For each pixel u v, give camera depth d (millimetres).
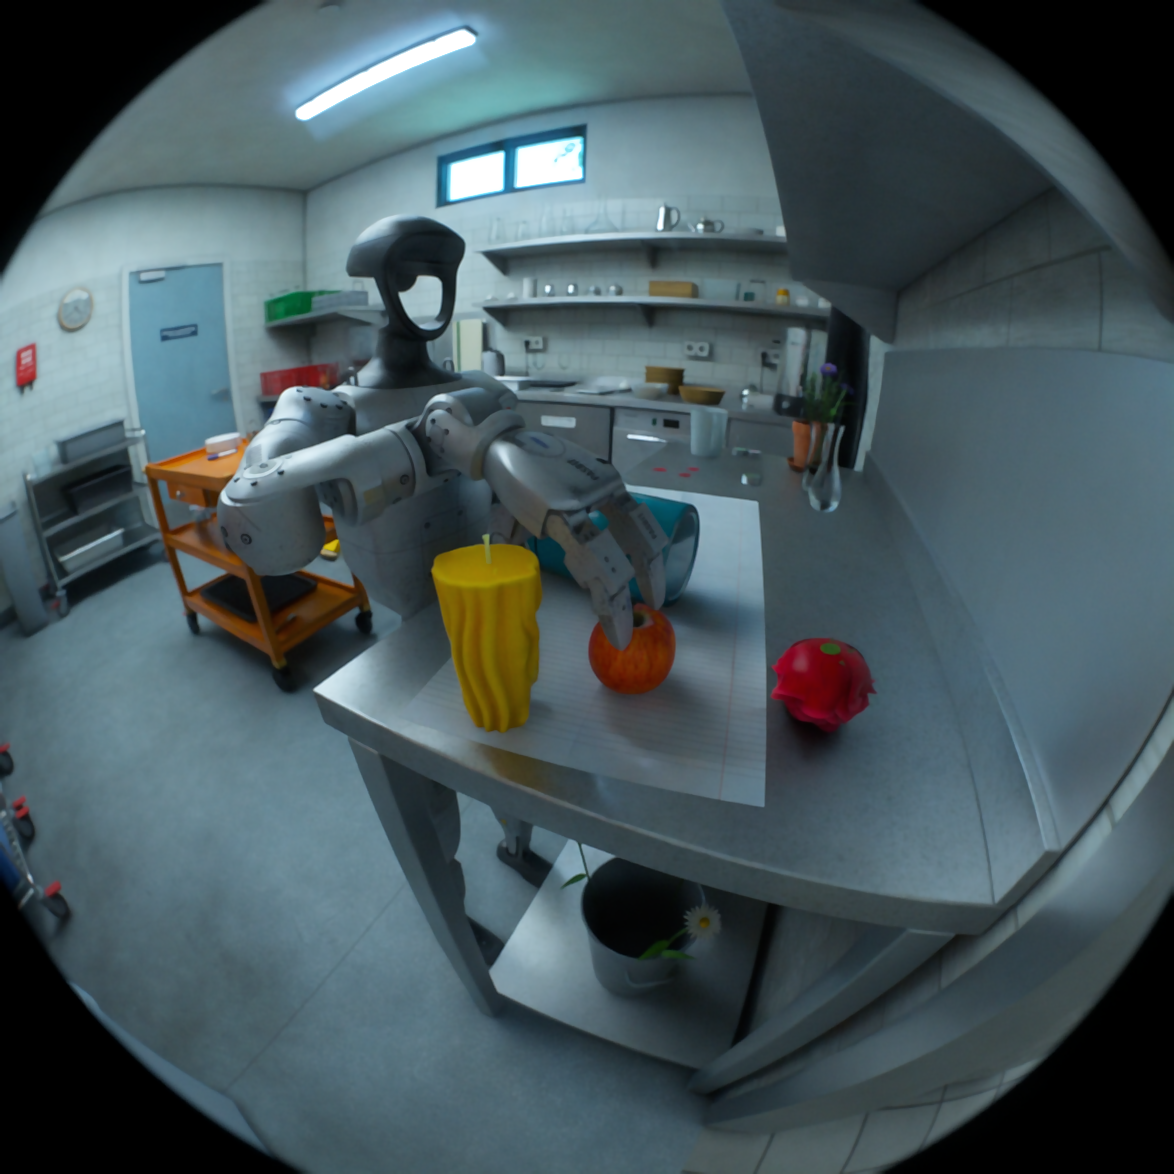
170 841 985
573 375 3040
